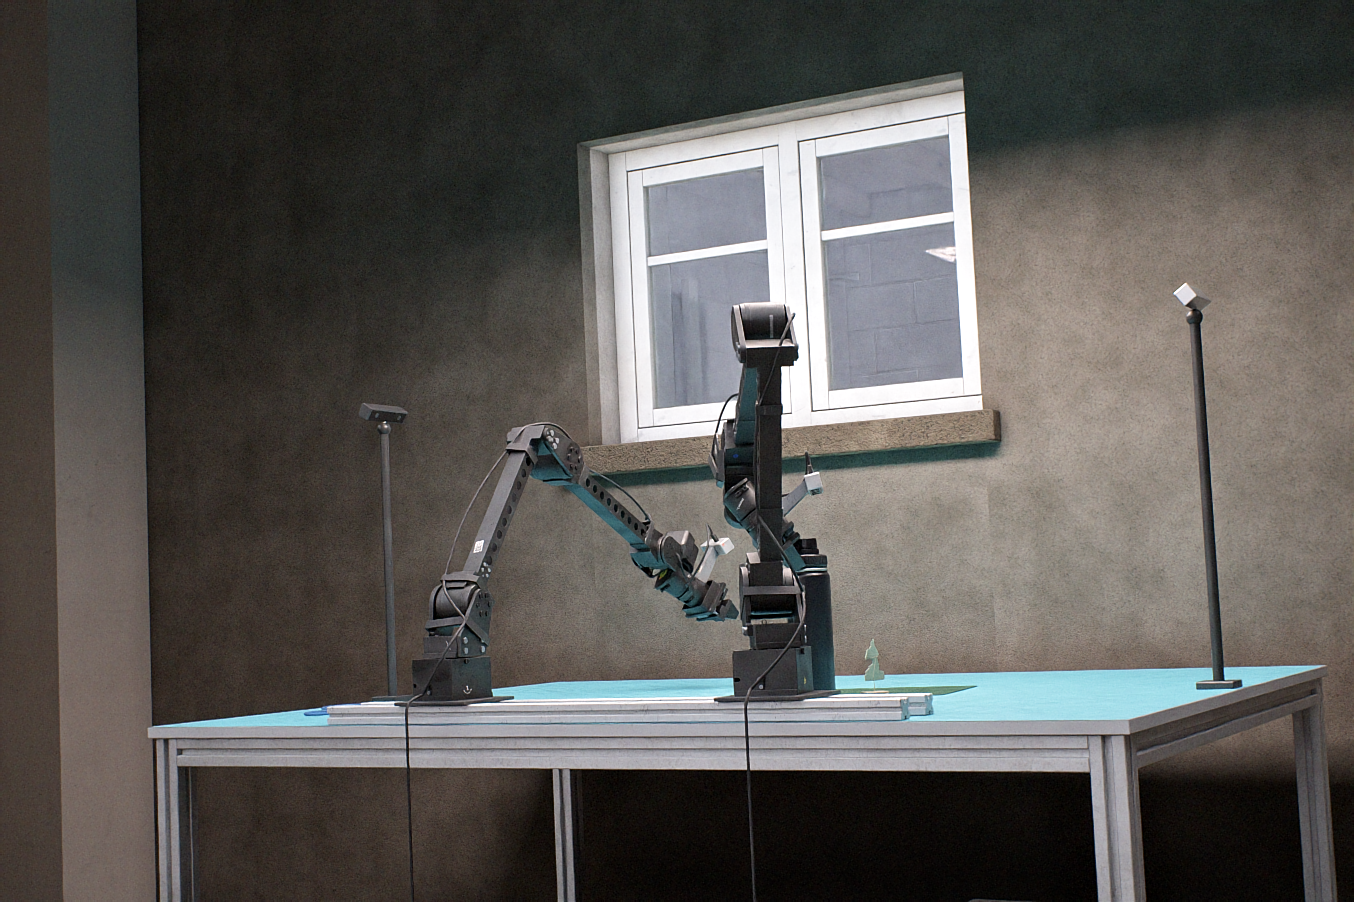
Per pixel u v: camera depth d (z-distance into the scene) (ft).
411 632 15.496
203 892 16.473
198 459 16.751
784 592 8.919
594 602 14.640
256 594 16.340
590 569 14.673
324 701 15.911
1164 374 12.534
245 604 16.396
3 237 16.576
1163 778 12.405
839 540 13.640
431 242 15.592
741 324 8.793
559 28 15.067
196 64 16.999
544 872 14.745
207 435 16.712
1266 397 12.199
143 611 16.888
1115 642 12.608
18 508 16.314
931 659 13.247
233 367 16.600
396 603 15.587
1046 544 12.876
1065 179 12.937
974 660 13.090
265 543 16.318
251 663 16.330
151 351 17.098
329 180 16.164
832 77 13.851
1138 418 12.606
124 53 17.230
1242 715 9.822
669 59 14.547
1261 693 9.939
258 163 16.573
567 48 15.019
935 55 13.457
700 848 14.076
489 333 15.257
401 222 15.757
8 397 16.444
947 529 13.236
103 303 16.759
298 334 16.250
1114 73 12.803
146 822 16.715
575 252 14.886
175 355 16.950
